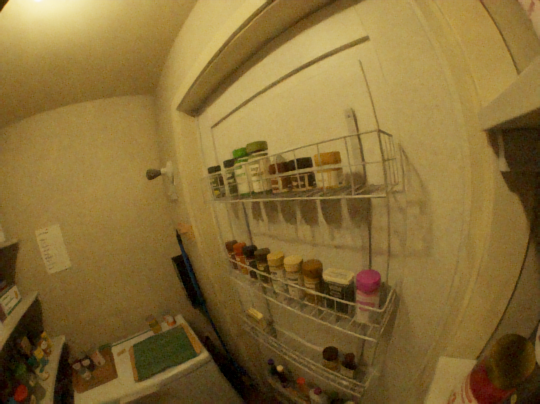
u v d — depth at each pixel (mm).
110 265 843
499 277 101
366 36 217
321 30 265
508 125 56
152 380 513
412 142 233
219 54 379
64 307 546
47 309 438
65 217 640
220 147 636
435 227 233
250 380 1085
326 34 262
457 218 202
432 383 120
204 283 977
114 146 865
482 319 113
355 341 409
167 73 714
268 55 375
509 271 90
